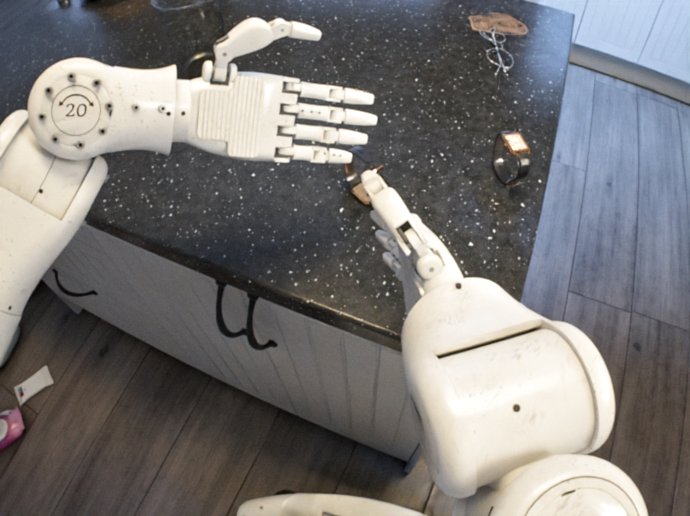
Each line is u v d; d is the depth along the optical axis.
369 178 0.348
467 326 0.260
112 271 0.836
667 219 1.710
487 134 0.659
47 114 0.293
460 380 0.221
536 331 0.252
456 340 0.250
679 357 1.379
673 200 1.767
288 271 0.535
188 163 0.639
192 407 1.342
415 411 0.250
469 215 0.575
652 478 1.168
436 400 0.213
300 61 0.773
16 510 1.132
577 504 0.181
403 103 0.701
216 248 0.555
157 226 0.576
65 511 1.144
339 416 0.979
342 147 0.647
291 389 0.956
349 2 0.897
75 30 0.910
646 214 1.725
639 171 1.861
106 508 1.160
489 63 0.765
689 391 1.310
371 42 0.803
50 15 0.979
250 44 0.360
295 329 0.650
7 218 0.300
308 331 0.642
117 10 0.946
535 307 1.508
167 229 0.573
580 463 0.190
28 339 1.463
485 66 0.759
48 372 1.390
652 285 1.540
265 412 1.334
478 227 0.565
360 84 0.730
